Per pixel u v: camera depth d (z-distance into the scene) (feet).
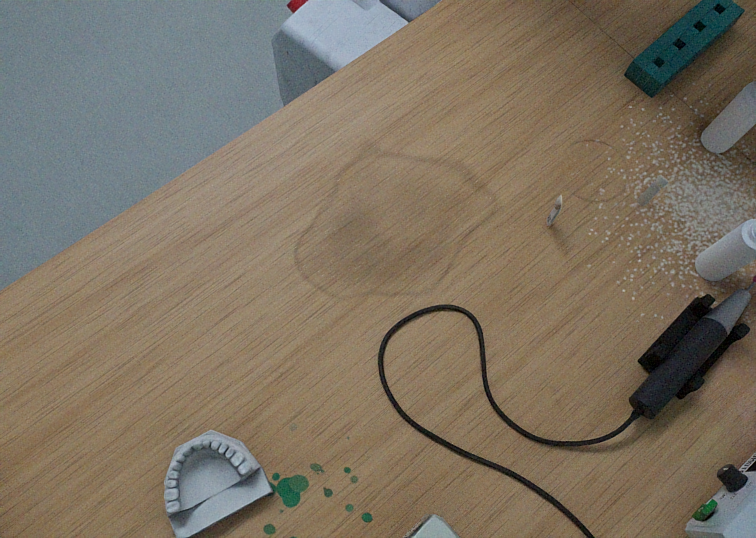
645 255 1.872
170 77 5.084
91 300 1.760
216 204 1.871
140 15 5.266
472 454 1.653
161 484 1.610
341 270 1.819
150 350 1.721
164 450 1.637
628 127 2.016
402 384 1.717
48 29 5.180
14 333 1.722
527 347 1.766
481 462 1.649
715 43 2.134
